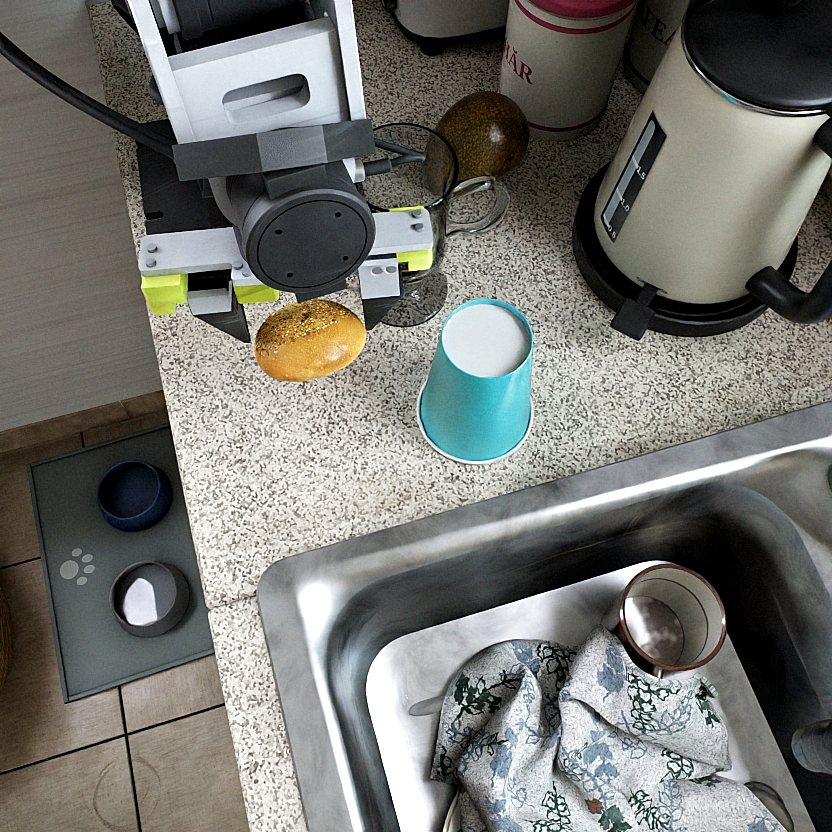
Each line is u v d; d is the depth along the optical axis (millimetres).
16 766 1327
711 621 663
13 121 918
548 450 628
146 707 1364
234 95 354
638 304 634
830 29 499
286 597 579
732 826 630
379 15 814
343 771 534
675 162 551
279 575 585
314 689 554
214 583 586
